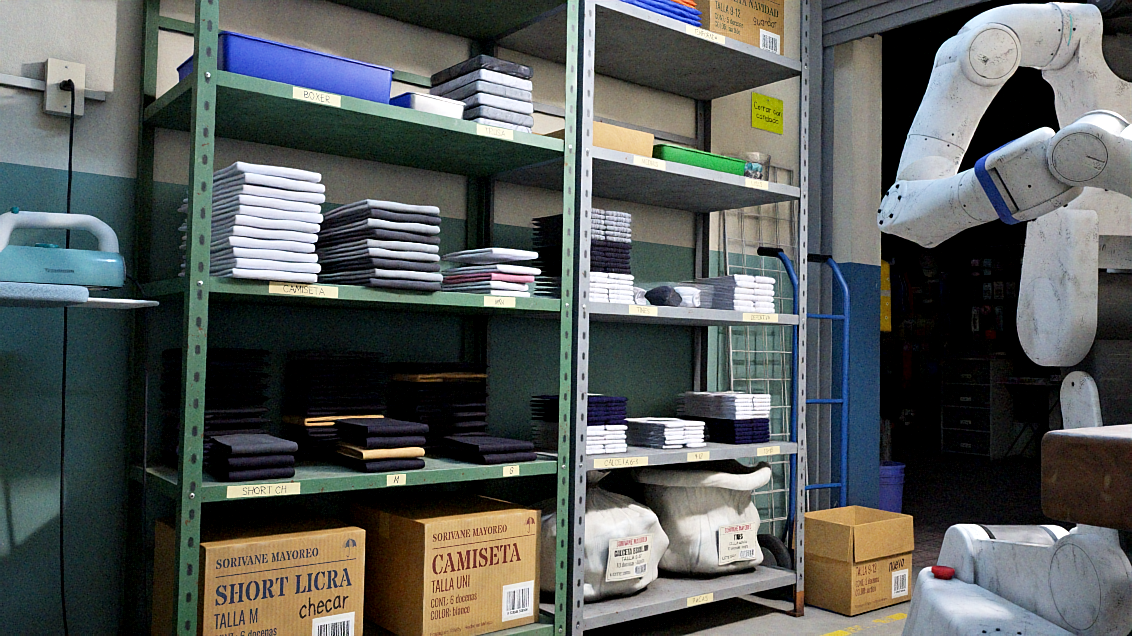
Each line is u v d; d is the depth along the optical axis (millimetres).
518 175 2530
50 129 1934
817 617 2737
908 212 1403
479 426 2395
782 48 2844
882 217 1479
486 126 2081
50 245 1682
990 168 1180
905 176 1478
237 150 2177
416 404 2287
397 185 2438
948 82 1426
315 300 1918
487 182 2583
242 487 1725
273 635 1789
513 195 2671
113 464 1997
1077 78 1426
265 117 1945
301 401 2124
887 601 2857
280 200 1774
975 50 1394
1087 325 1410
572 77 2237
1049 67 1444
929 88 1469
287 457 1807
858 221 3530
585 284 2250
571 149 2230
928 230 1389
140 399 2020
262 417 2202
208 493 1686
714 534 2629
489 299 2078
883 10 3263
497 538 2119
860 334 3524
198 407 1675
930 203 1348
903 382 9273
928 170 1463
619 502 2478
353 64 1895
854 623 2683
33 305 1717
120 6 2023
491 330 2615
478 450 2119
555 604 2175
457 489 2535
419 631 1993
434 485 2491
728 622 2667
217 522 1959
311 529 1905
